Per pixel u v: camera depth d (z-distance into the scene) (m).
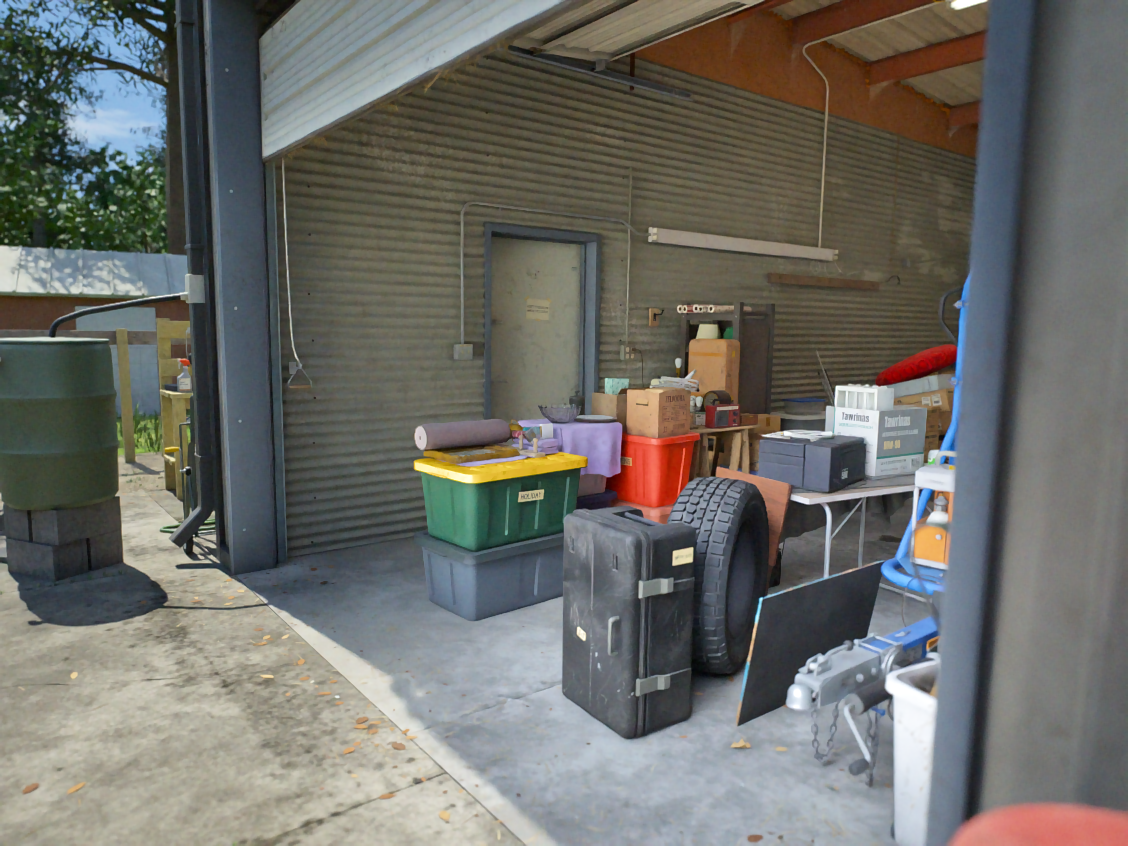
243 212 4.164
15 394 4.040
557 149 5.537
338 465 4.808
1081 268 1.006
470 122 5.097
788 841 2.144
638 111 5.969
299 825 2.184
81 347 4.165
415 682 3.071
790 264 7.291
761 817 2.249
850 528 5.554
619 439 4.564
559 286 5.873
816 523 4.227
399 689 3.010
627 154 5.942
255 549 4.397
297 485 4.673
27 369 4.030
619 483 4.781
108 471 4.360
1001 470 1.101
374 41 3.052
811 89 7.201
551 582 3.995
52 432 4.099
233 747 2.581
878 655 2.402
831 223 7.598
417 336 5.047
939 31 6.867
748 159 6.756
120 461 7.818
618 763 2.519
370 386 4.877
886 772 2.486
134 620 3.664
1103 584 1.004
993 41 1.036
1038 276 1.047
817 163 7.371
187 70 4.261
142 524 5.398
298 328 4.560
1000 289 1.051
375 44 3.063
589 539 2.736
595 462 4.463
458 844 2.114
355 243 4.729
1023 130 1.020
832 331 7.803
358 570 4.458
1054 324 1.031
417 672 3.160
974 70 7.684
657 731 2.722
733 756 2.569
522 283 5.669
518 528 3.817
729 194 6.678
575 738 2.669
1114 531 0.991
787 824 2.218
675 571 2.671
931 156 8.577
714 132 6.484
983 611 1.104
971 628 1.112
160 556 4.669
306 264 4.565
